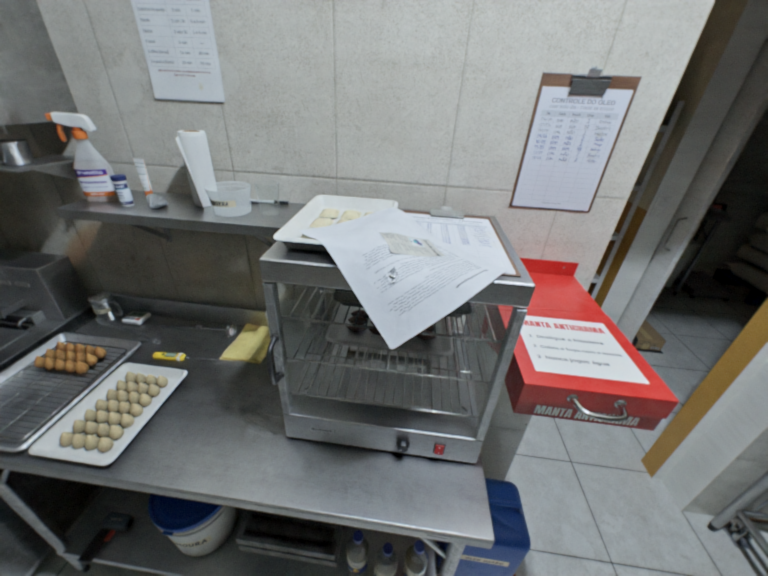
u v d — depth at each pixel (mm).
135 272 1265
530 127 853
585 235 979
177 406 953
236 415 935
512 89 819
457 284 564
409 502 755
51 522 1138
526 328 793
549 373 666
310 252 634
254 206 989
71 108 959
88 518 1288
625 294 2231
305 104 895
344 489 774
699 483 1510
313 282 612
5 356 1067
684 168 1811
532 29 756
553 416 682
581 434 1934
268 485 775
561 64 782
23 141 891
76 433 865
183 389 1007
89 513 1303
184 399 975
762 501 1481
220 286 1248
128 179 1072
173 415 927
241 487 768
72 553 1191
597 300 2359
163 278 1263
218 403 968
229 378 1052
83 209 905
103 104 962
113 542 1225
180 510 1101
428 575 1179
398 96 858
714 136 1720
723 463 1411
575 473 1729
